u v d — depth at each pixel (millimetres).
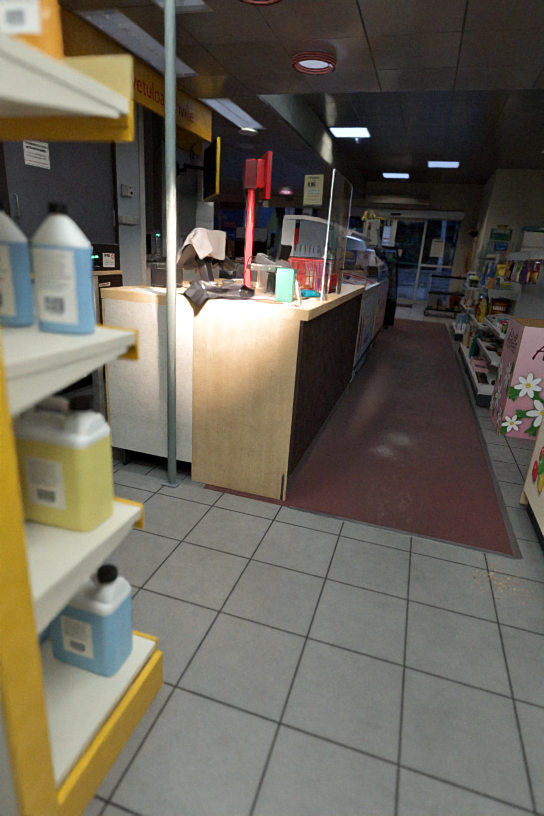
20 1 682
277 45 3312
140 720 1185
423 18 2799
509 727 1233
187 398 2264
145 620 1497
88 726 1021
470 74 3584
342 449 2909
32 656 756
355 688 1313
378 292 5249
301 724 1203
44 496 942
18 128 884
